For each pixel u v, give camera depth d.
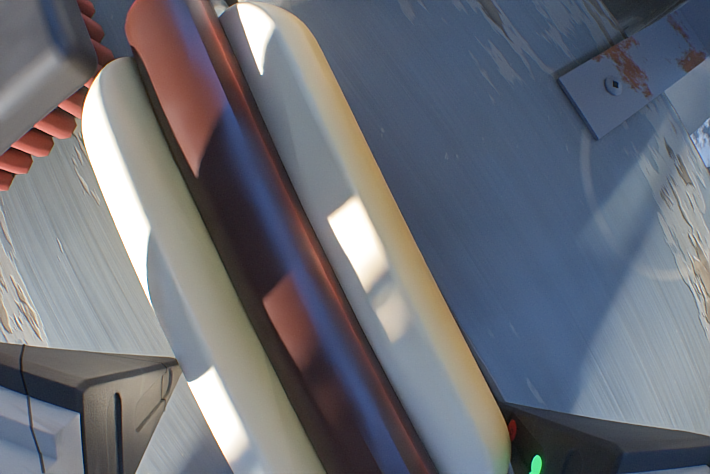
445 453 0.103
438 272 0.149
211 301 0.105
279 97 0.107
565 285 0.152
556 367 0.149
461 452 0.099
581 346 0.151
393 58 0.154
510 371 0.148
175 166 0.109
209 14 0.104
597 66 0.160
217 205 0.105
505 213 0.153
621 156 0.160
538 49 0.161
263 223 0.106
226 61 0.105
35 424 0.055
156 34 0.099
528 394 0.147
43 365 0.066
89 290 0.137
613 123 0.158
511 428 0.113
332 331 0.105
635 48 0.163
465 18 0.159
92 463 0.066
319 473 0.103
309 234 0.111
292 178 0.113
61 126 0.126
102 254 0.139
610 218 0.157
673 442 0.069
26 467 0.050
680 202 0.161
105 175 0.101
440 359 0.102
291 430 0.103
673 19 0.168
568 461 0.083
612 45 0.165
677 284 0.157
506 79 0.158
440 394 0.101
